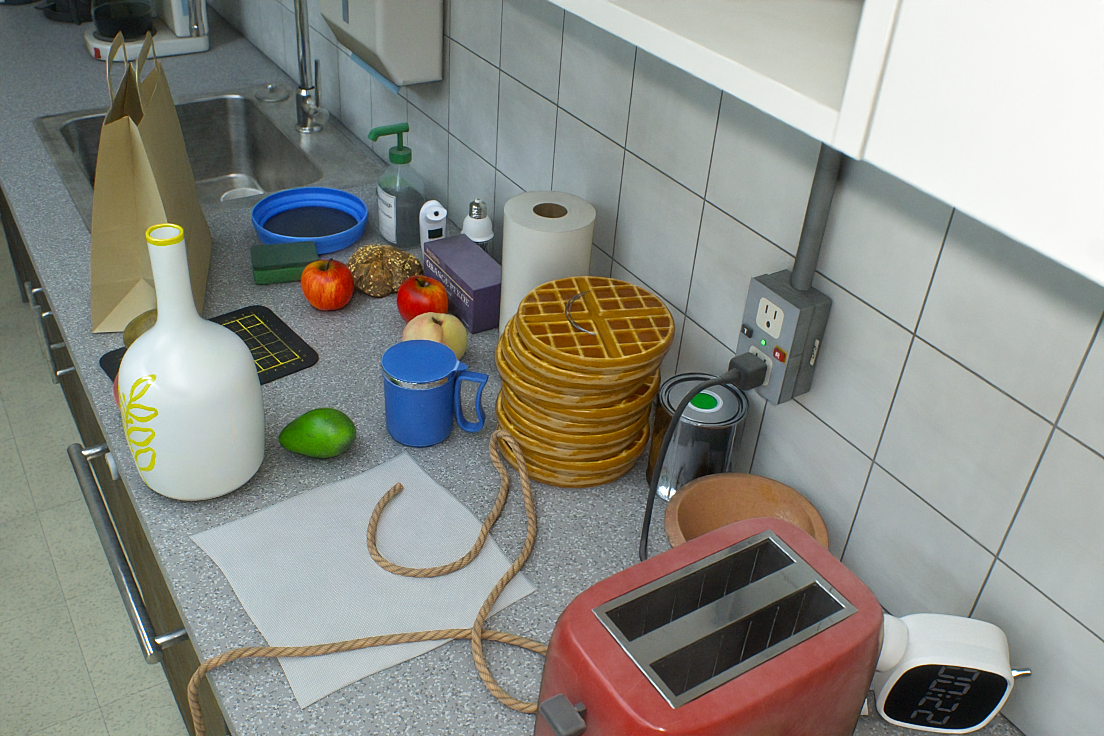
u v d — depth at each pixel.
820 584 0.814
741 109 1.035
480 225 1.511
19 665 1.994
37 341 2.891
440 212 1.433
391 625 0.993
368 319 1.435
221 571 1.036
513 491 1.164
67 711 1.918
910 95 0.465
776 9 0.651
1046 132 0.413
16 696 1.936
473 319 1.406
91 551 2.254
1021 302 0.818
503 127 1.459
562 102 1.312
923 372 0.924
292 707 0.910
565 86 1.296
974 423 0.890
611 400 1.117
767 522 0.870
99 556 2.244
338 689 0.928
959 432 0.907
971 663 0.865
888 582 1.035
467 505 1.140
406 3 1.470
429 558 1.069
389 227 1.585
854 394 1.006
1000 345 0.846
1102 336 0.765
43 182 1.717
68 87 2.072
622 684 0.724
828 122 0.511
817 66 0.562
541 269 1.222
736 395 1.150
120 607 2.132
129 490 1.146
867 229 0.936
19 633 2.057
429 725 0.905
